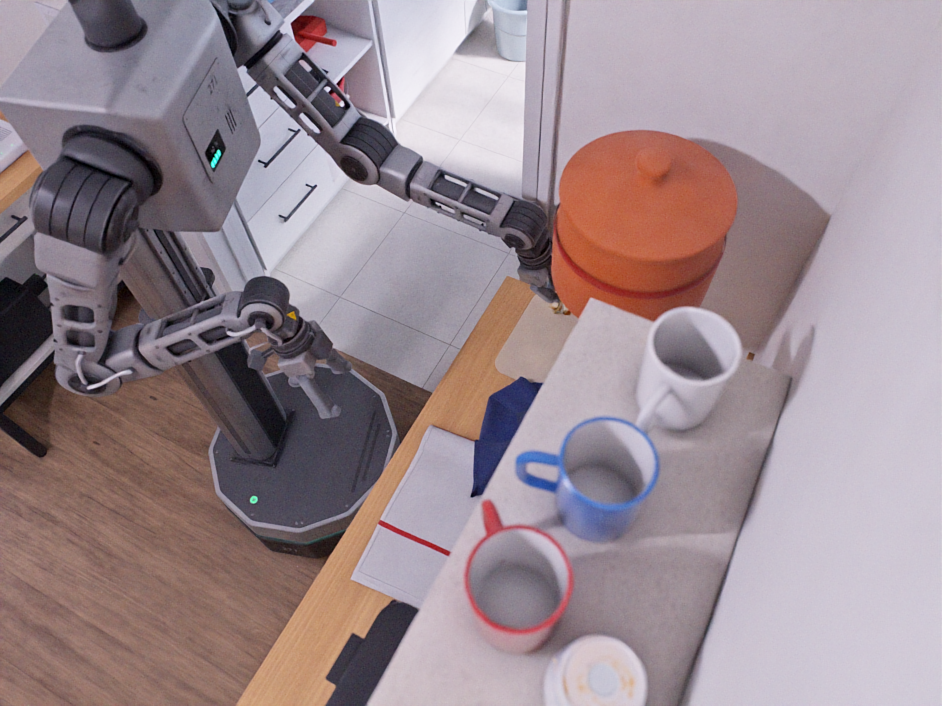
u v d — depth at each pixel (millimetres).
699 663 583
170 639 2047
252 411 1844
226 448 2061
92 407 2433
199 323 1094
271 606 2090
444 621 618
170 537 2199
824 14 872
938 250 397
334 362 1260
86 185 895
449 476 1321
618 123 1140
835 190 1052
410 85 2994
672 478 682
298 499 1980
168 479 2296
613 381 737
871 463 352
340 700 853
